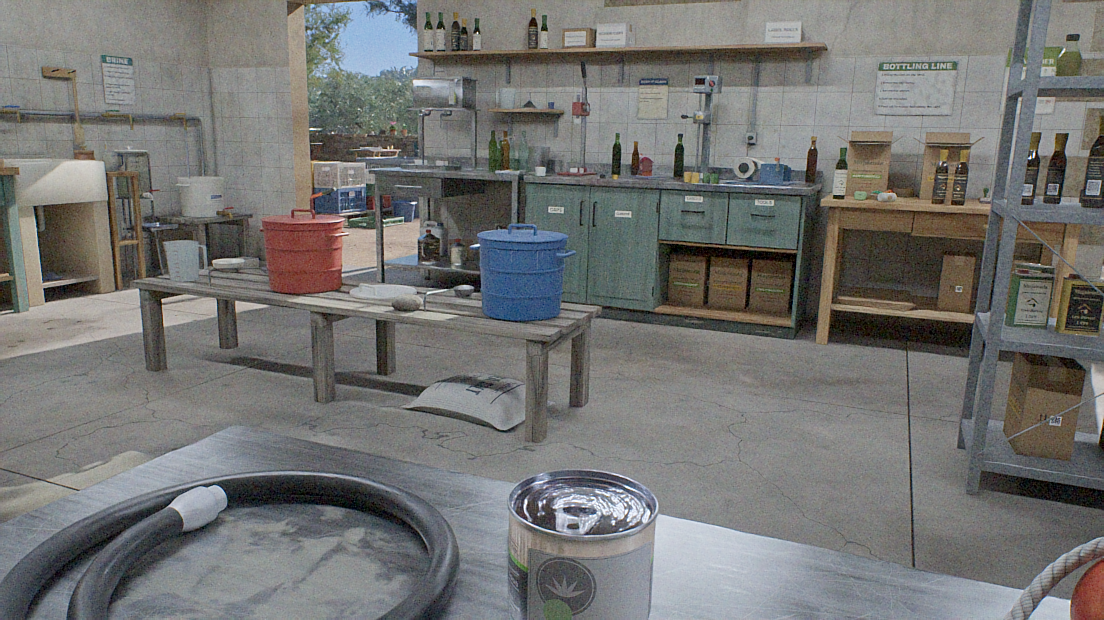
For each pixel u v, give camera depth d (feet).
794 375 12.582
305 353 13.211
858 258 16.162
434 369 12.475
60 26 17.998
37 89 17.663
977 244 15.256
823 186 16.169
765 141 16.454
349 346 13.702
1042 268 8.677
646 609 1.282
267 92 21.322
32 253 16.021
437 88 17.904
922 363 13.436
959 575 6.836
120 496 1.739
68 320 15.092
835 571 1.499
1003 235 7.851
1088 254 14.566
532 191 16.192
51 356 12.716
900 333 15.531
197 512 1.565
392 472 1.893
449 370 12.439
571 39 16.963
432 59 19.109
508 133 18.703
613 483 1.403
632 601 1.241
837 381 12.316
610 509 1.299
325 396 10.775
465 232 19.704
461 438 9.668
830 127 15.907
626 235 15.550
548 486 1.381
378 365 12.128
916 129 15.302
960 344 14.776
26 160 17.234
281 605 1.353
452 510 1.708
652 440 9.740
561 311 10.396
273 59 21.039
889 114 15.416
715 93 15.981
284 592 1.391
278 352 13.235
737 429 10.175
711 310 15.671
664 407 10.947
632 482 1.381
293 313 16.083
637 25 17.058
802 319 16.042
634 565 1.228
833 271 14.219
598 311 10.645
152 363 12.005
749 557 1.543
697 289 16.007
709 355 13.639
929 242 15.583
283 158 21.526
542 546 1.211
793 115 16.142
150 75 20.260
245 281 11.969
